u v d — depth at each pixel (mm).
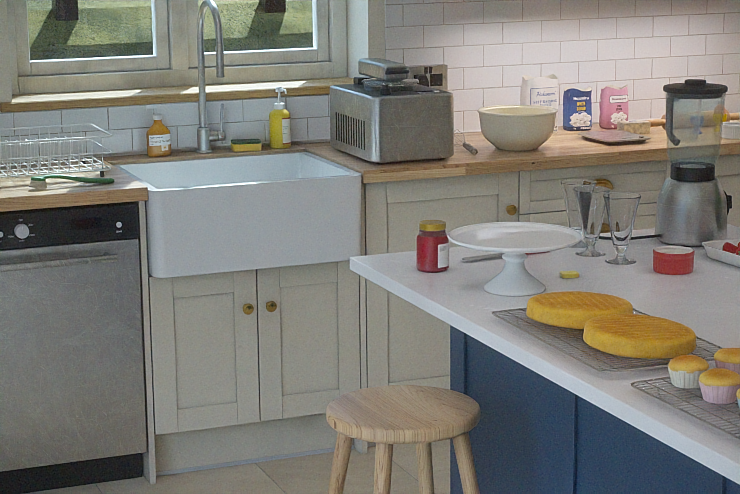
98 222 4742
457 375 3904
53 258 4718
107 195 4712
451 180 5148
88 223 4731
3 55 5145
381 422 3404
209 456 5095
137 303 4836
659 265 3581
